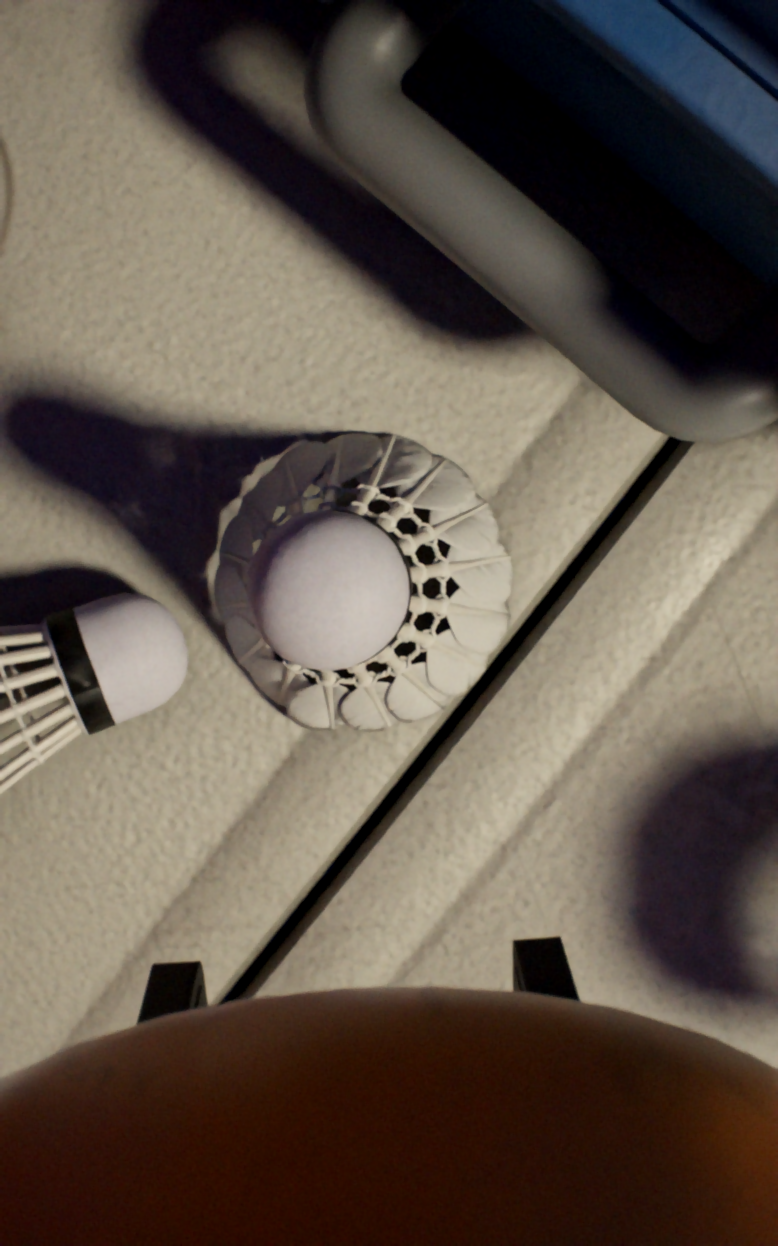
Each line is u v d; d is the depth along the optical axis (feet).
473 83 0.898
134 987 0.941
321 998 0.242
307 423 0.916
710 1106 0.213
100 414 0.925
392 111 0.718
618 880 0.915
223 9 0.907
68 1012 0.946
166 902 0.941
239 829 0.932
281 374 0.915
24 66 0.918
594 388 0.901
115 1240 0.178
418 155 0.717
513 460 0.911
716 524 0.900
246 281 0.914
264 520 0.826
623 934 0.916
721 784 0.907
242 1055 0.220
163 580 0.927
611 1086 0.212
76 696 0.837
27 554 0.933
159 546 0.926
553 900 0.918
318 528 0.648
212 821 0.932
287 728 0.926
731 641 0.902
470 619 0.846
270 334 0.915
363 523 0.663
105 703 0.846
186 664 0.884
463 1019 0.229
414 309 0.907
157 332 0.920
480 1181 0.184
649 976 0.916
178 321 0.919
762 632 0.901
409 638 0.758
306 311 0.912
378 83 0.722
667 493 0.905
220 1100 0.206
